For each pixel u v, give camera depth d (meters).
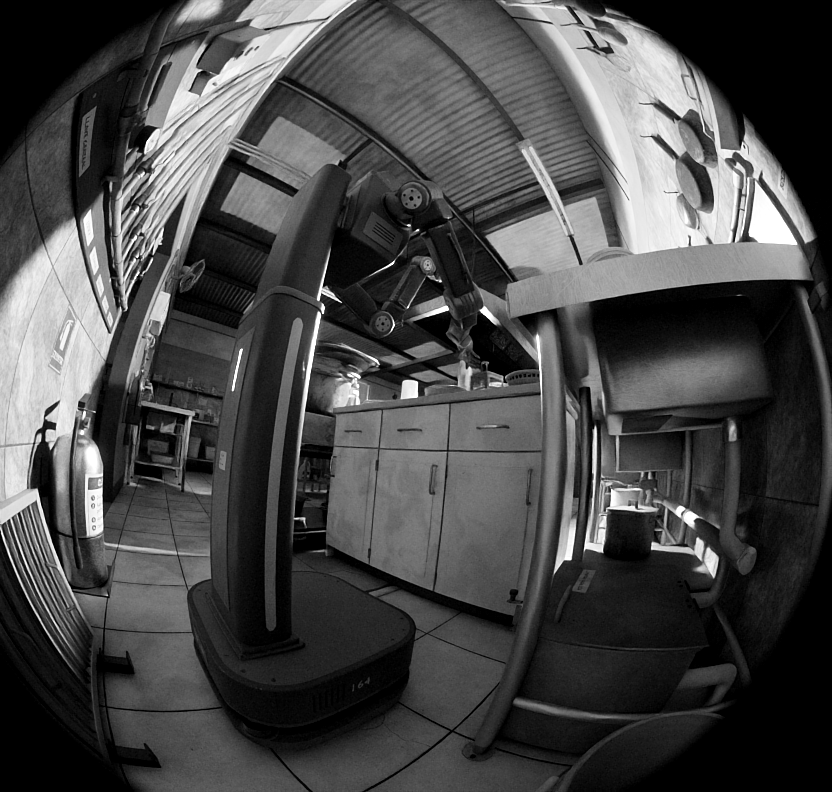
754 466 0.270
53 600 0.163
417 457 1.182
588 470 0.694
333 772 0.184
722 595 0.254
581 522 0.669
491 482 0.924
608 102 0.419
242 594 0.340
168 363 4.258
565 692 0.234
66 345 0.412
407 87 1.171
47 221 0.138
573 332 0.502
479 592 0.842
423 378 8.031
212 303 4.260
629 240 1.705
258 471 0.384
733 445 0.258
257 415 0.395
